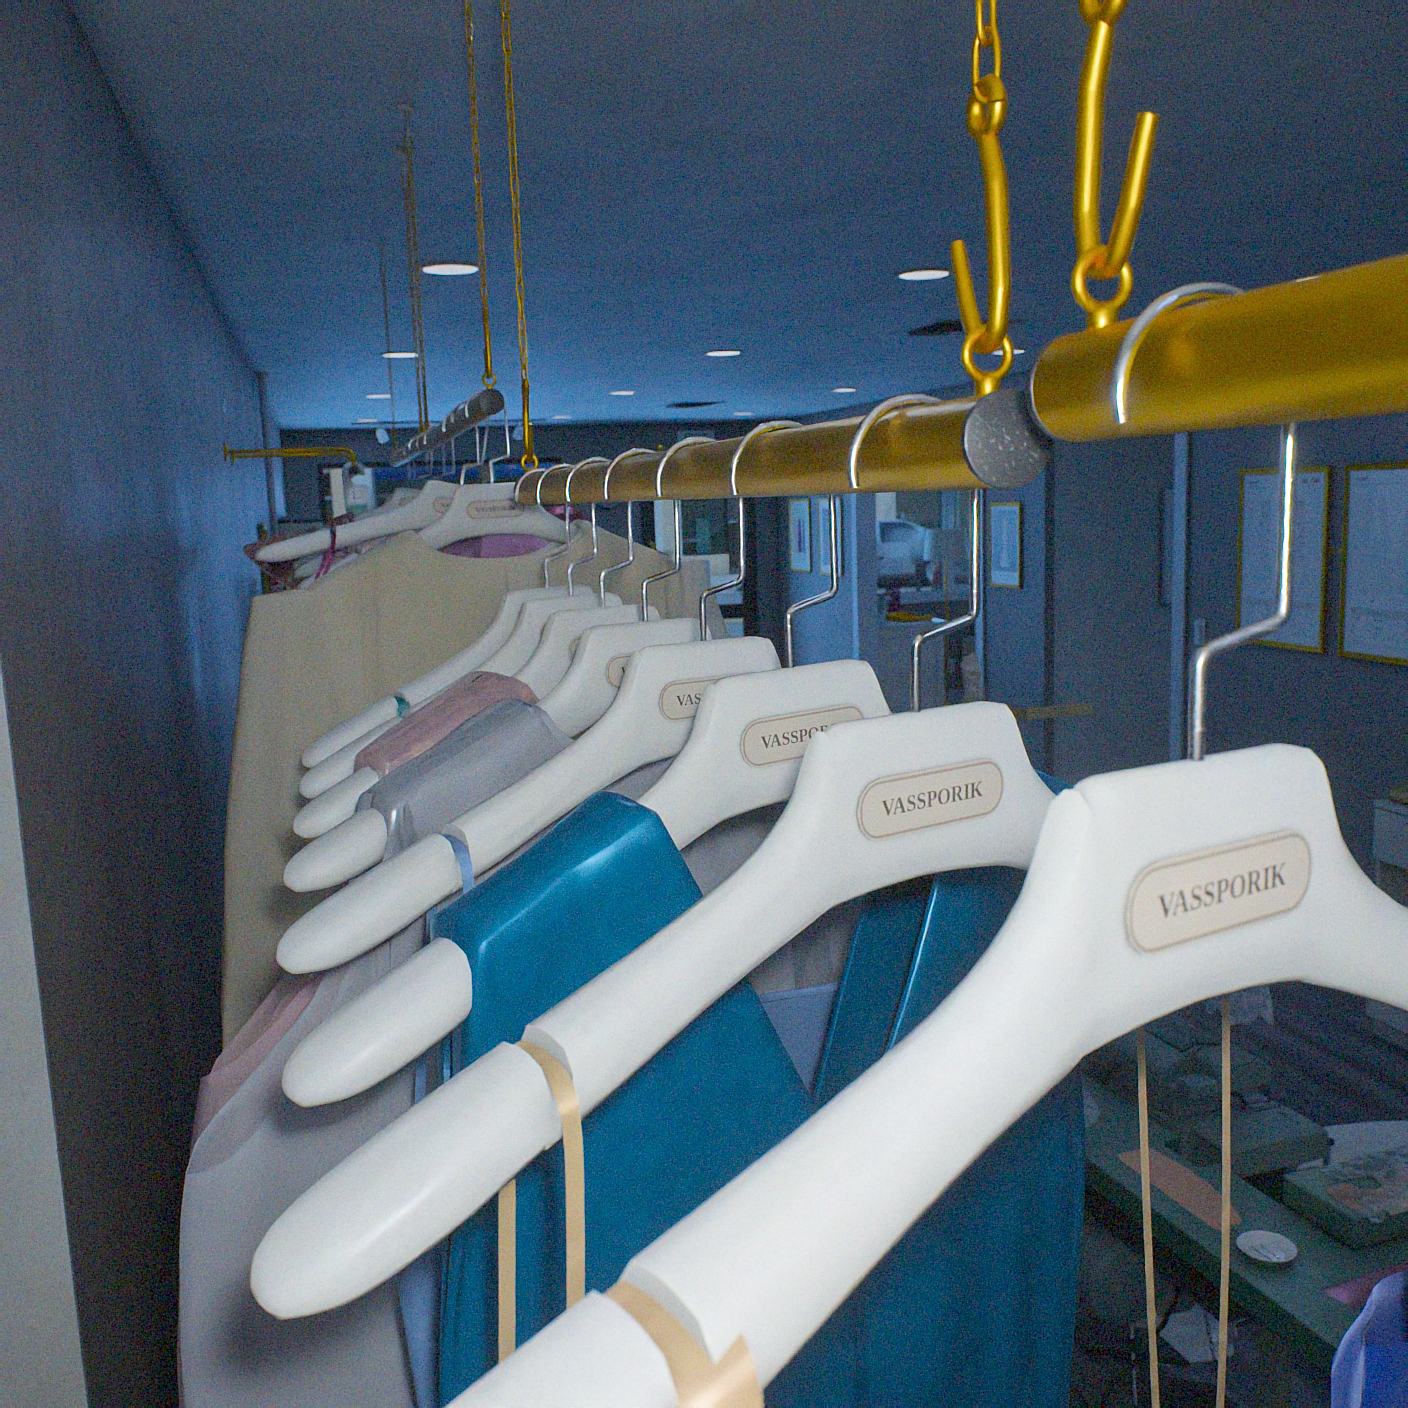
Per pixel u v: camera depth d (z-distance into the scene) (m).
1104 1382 2.256
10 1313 1.067
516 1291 0.468
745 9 1.666
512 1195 0.368
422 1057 0.593
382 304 3.953
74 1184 1.107
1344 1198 1.944
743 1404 0.200
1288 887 0.285
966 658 2.465
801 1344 0.215
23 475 1.124
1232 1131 2.254
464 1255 0.460
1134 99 2.115
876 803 0.394
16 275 1.157
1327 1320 1.739
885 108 2.117
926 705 9.740
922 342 5.474
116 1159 1.299
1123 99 2.113
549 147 2.279
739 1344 0.204
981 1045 0.238
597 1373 0.200
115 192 1.837
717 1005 0.491
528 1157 0.329
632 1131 0.478
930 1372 0.565
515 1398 0.201
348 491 3.775
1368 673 4.811
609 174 2.482
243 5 1.593
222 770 2.810
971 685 2.473
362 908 0.536
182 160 2.277
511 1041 0.452
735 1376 0.201
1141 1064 0.528
